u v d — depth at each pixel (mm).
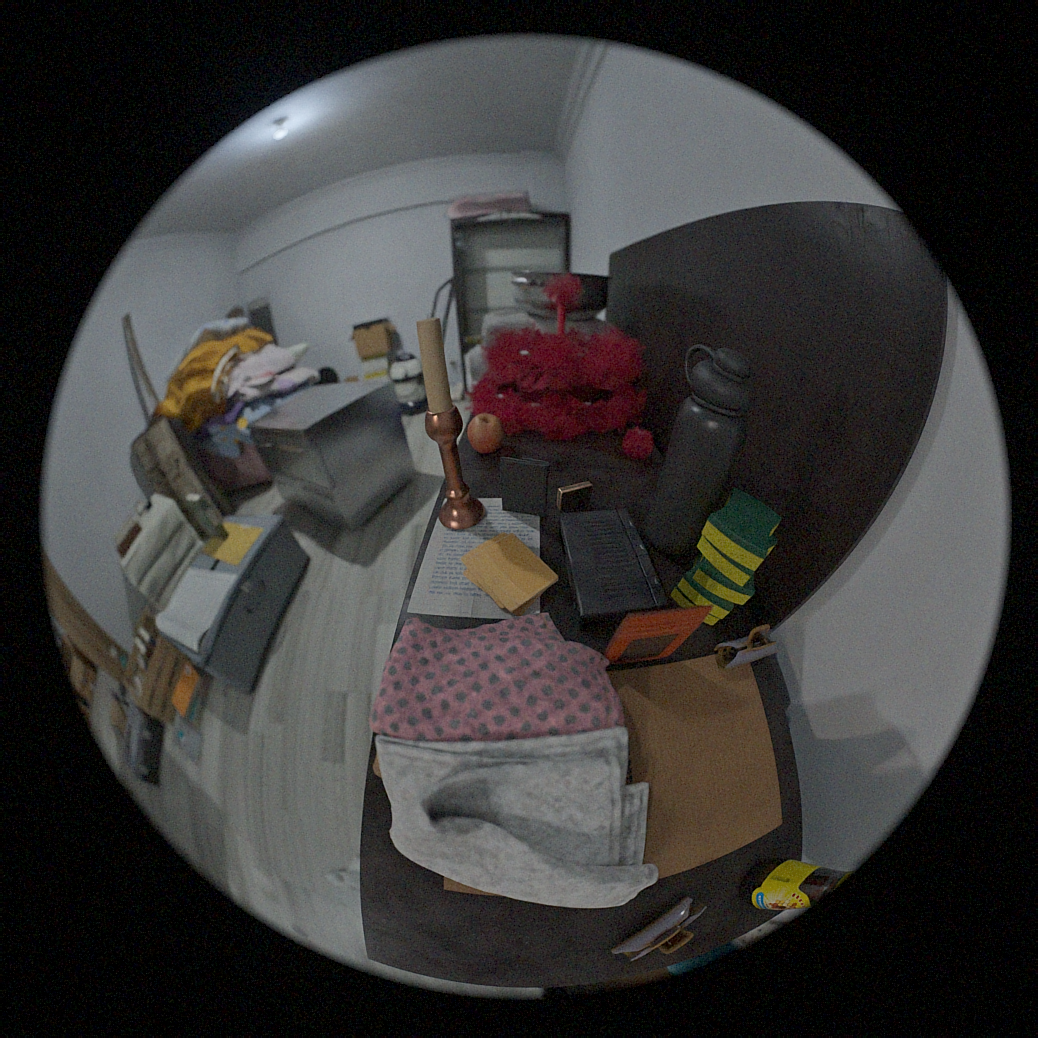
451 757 159
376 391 1168
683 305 476
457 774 143
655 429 723
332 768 540
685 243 384
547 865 99
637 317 739
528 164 1298
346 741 622
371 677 804
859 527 168
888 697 83
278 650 820
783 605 283
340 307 2024
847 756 100
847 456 181
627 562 337
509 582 344
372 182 1144
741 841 94
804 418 241
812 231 100
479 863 105
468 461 576
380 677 808
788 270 179
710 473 276
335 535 1315
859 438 159
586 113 436
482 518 448
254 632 757
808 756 163
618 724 200
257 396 1308
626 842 126
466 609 330
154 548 584
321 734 619
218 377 964
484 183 1422
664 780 172
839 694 160
